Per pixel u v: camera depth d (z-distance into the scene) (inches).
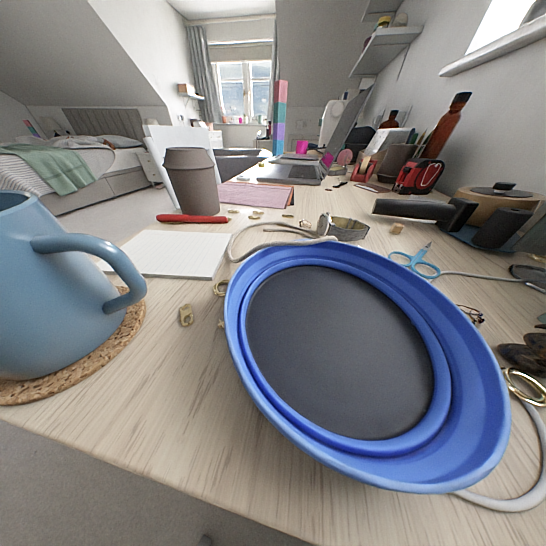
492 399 3.37
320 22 57.99
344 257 7.62
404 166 17.85
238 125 134.40
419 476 2.69
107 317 4.83
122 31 73.24
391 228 11.34
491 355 3.81
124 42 74.58
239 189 17.73
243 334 4.71
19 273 3.12
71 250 3.41
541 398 4.12
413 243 10.29
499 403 3.19
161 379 4.45
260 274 6.83
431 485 2.31
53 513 19.01
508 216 8.34
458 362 4.35
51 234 3.29
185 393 4.22
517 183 13.13
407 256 8.84
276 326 5.32
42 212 3.53
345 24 57.57
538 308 6.57
